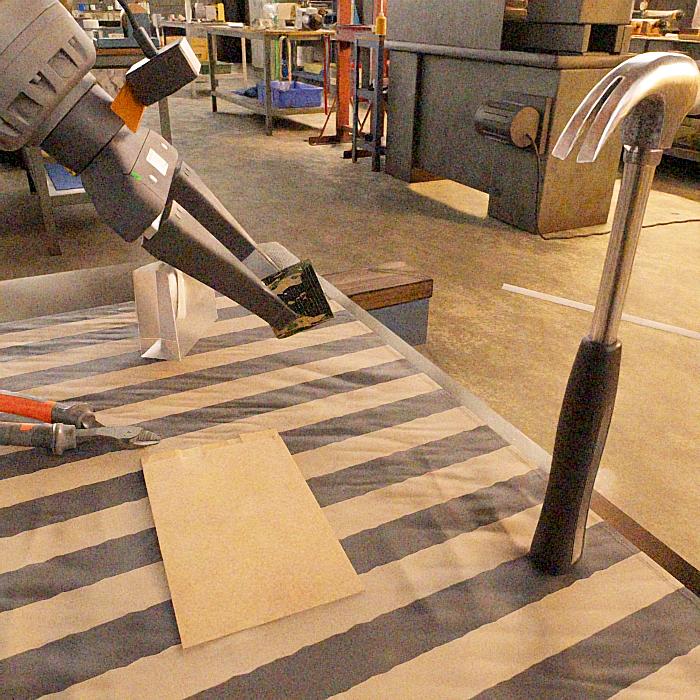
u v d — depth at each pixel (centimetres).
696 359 210.4
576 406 38.7
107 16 1130.3
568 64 287.2
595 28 306.1
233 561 45.0
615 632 40.8
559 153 29.0
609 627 41.1
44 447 56.8
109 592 42.9
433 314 238.1
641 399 188.1
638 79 28.5
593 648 39.7
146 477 52.6
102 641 39.6
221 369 69.5
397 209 361.3
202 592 42.7
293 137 554.5
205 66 767.2
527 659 39.0
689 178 442.2
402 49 384.6
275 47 685.4
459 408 63.4
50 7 39.8
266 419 61.2
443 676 37.9
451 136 371.3
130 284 90.3
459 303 247.4
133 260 283.2
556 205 320.9
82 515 49.3
